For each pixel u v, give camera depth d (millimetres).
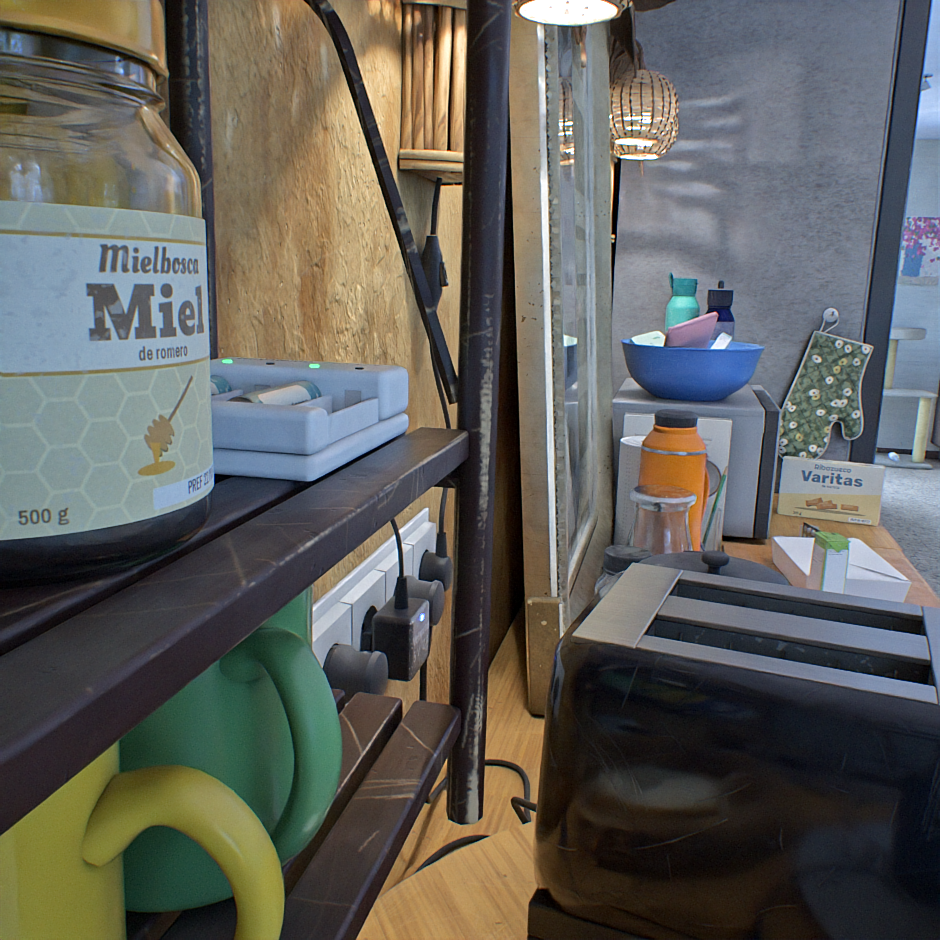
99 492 170
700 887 452
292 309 505
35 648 144
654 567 590
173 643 152
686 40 2028
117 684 137
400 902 547
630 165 2109
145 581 176
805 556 1430
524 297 946
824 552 1265
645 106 1706
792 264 2073
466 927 528
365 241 610
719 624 496
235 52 422
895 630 525
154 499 180
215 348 384
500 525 1188
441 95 660
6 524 163
